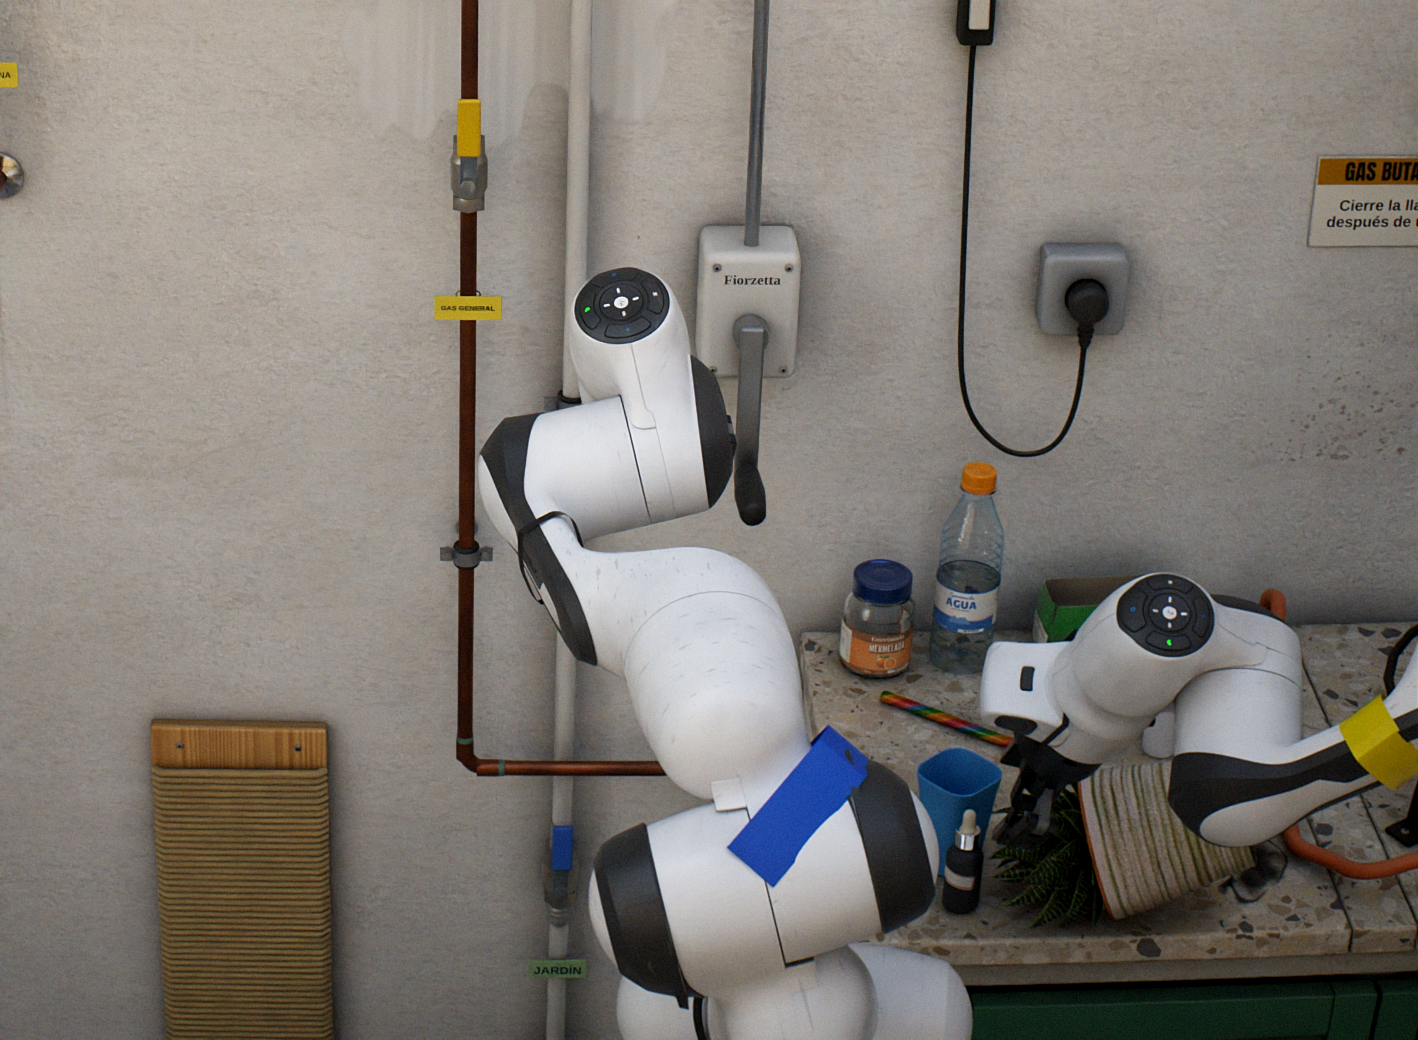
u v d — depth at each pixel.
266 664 2.888
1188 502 2.801
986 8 2.594
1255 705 2.040
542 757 2.918
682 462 2.040
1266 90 2.651
